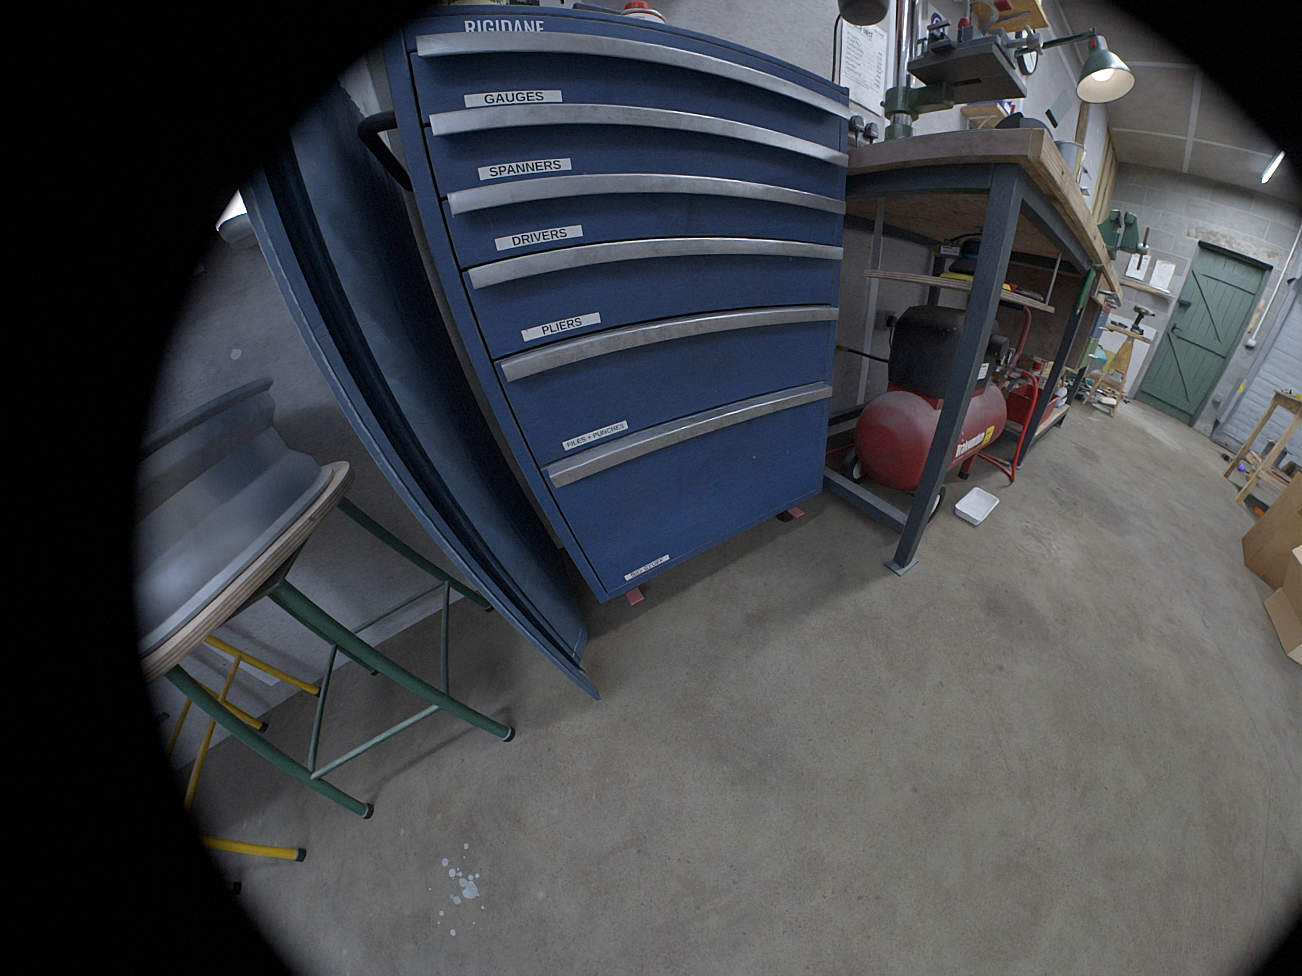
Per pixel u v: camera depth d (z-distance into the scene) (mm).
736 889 378
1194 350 2123
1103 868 326
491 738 511
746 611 765
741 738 557
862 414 893
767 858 413
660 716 581
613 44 137
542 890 340
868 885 378
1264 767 331
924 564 873
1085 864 340
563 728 547
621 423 455
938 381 720
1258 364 1515
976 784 476
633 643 696
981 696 598
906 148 326
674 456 549
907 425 782
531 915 308
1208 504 1194
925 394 768
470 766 463
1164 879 274
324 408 349
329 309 143
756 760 529
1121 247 560
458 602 752
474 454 407
